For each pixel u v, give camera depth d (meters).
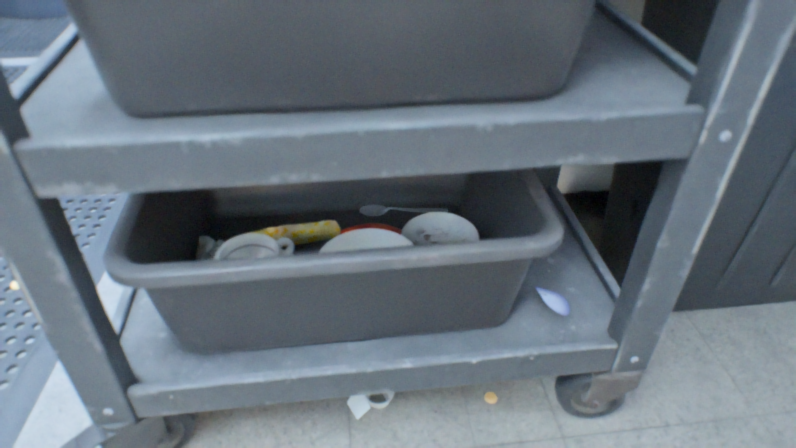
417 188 0.994
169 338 0.762
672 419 0.856
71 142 0.482
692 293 0.990
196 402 0.707
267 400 0.722
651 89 0.601
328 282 0.666
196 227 0.891
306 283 0.662
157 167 0.504
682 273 0.670
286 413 0.857
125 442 0.727
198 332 0.700
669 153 0.565
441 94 0.552
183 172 0.510
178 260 0.790
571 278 0.862
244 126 0.528
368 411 0.862
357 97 0.543
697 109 0.541
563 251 0.911
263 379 0.699
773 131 0.777
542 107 0.565
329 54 0.509
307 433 0.832
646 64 0.654
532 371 0.755
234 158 0.508
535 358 0.738
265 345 0.736
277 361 0.734
